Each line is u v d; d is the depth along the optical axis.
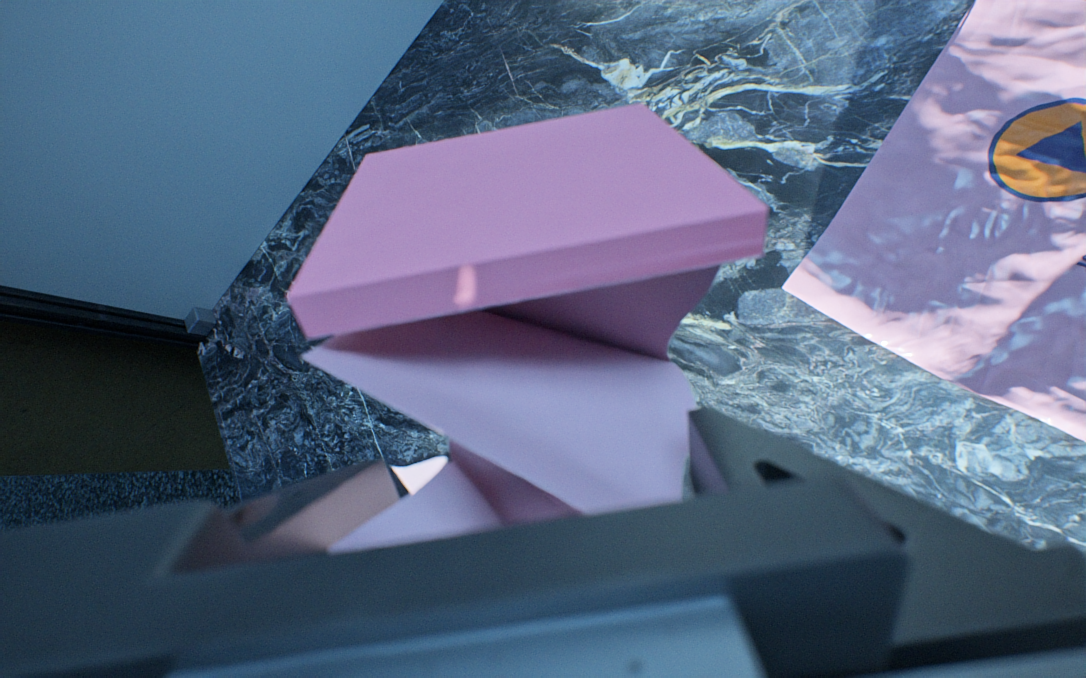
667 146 0.099
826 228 0.366
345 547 0.071
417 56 0.631
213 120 0.591
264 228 0.725
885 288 0.331
